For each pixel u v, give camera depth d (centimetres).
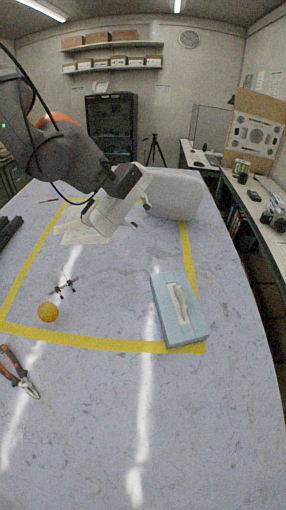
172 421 32.2
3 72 19.3
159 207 81.8
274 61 92.1
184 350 45.4
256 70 124.3
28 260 64.8
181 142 212.5
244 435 28.2
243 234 133.7
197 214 92.8
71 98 196.7
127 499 17.3
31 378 36.0
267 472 19.4
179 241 77.0
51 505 12.7
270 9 60.8
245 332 48.9
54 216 86.6
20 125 23.3
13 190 159.2
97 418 31.7
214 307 55.3
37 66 156.6
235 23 109.3
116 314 52.4
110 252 70.5
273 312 94.0
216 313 53.7
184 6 92.8
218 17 105.1
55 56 150.4
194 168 143.8
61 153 27.8
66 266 64.2
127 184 32.1
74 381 37.5
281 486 15.2
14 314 48.3
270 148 114.5
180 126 222.0
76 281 59.8
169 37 137.7
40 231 77.8
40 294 54.8
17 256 65.9
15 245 70.4
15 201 98.1
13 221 76.9
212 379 39.6
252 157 122.4
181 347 46.0
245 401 34.6
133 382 38.9
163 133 231.1
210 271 66.0
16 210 90.6
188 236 79.7
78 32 129.3
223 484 19.4
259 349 44.8
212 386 38.2
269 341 81.9
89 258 67.7
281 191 110.7
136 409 34.1
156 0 85.9
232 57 146.0
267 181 113.1
